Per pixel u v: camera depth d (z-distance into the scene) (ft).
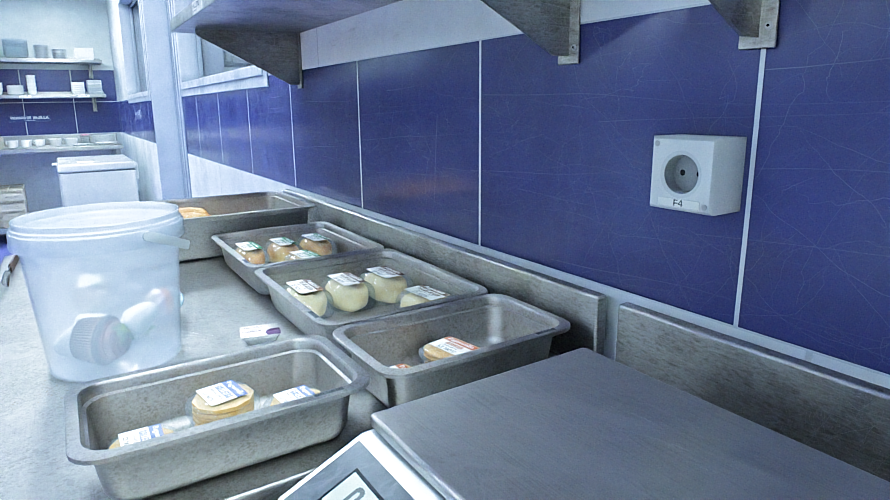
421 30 3.430
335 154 4.727
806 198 1.755
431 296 2.920
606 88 2.344
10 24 18.613
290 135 5.580
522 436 1.453
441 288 3.140
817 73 1.684
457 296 2.746
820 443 1.686
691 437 1.437
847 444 1.623
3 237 19.238
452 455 1.377
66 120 19.933
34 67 19.171
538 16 2.346
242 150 7.116
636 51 2.201
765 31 1.777
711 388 1.971
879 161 1.581
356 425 2.040
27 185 19.650
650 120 2.189
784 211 1.816
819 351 1.778
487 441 1.433
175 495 1.669
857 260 1.658
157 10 12.591
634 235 2.320
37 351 2.676
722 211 1.883
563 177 2.610
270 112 6.010
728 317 2.022
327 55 4.616
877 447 1.558
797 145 1.758
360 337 2.387
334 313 3.150
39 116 19.479
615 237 2.403
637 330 2.209
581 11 2.400
